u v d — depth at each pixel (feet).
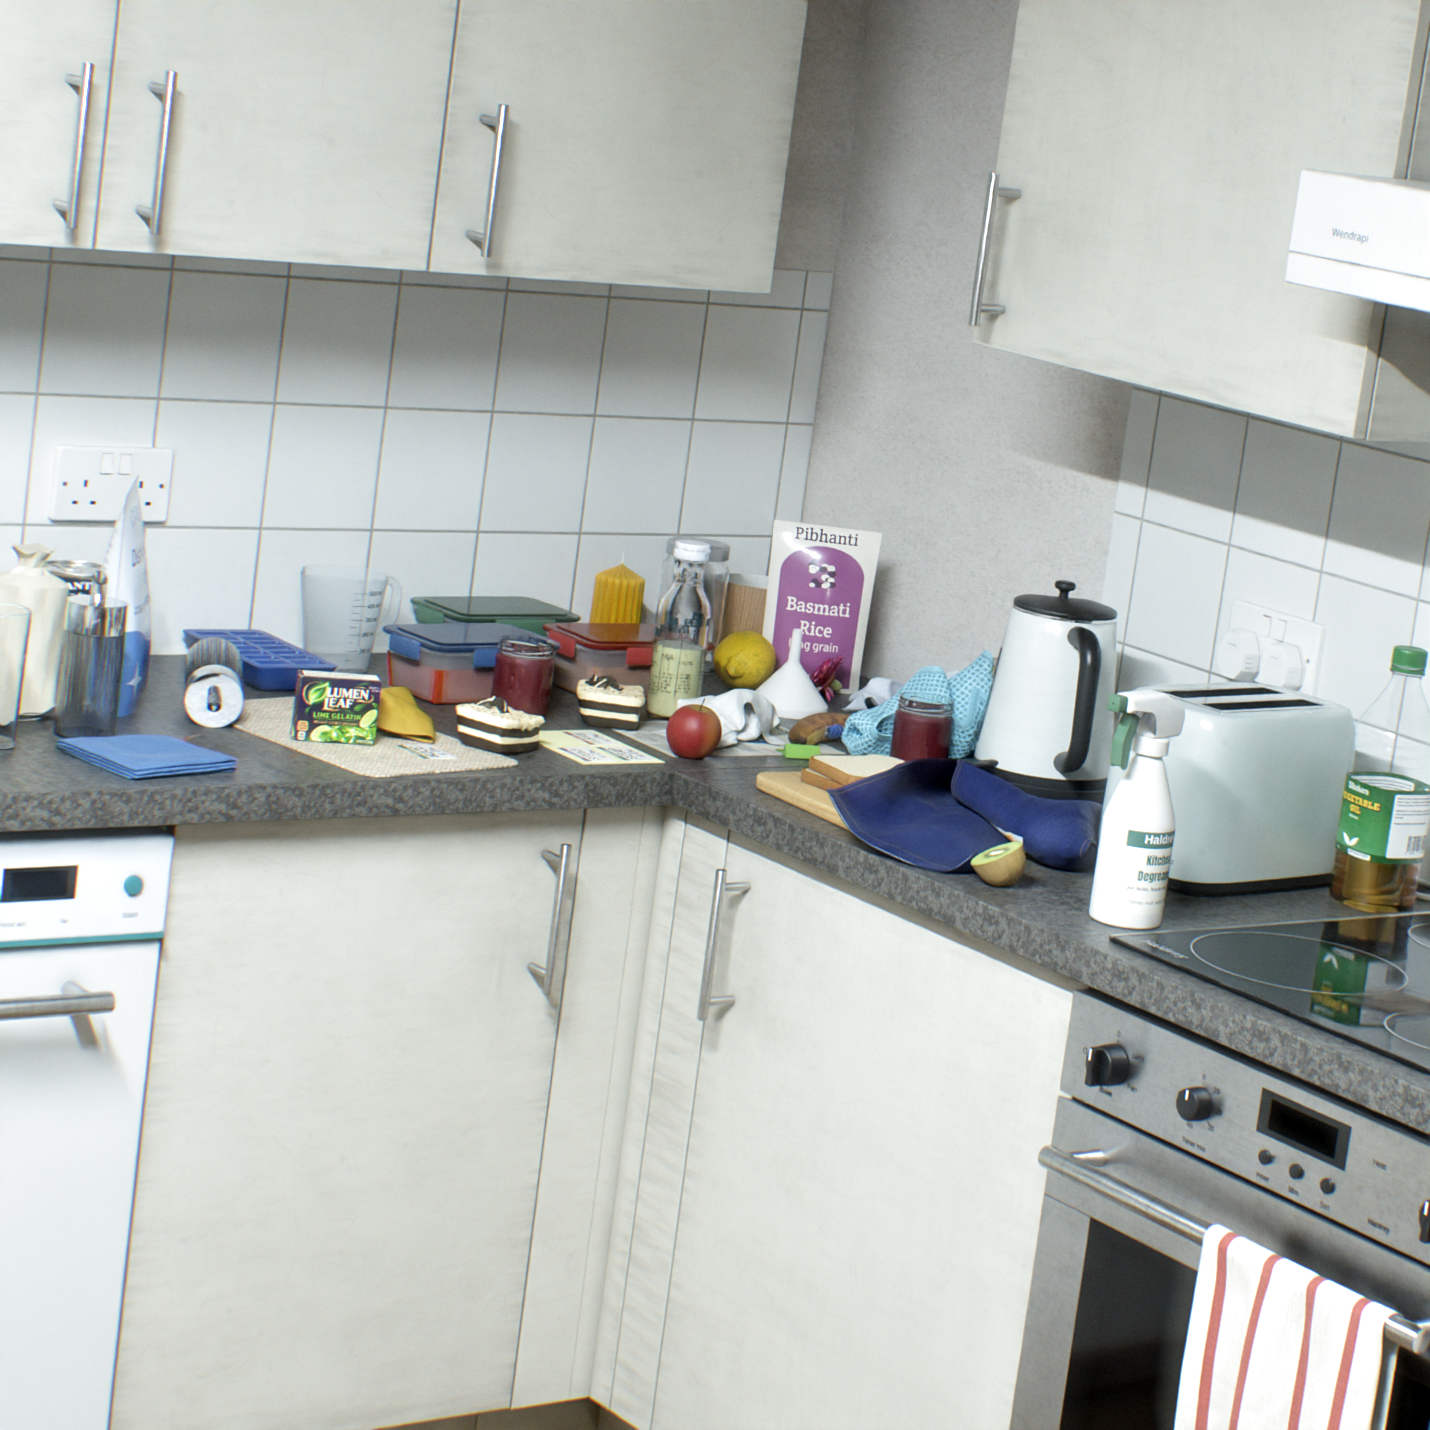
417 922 13.244
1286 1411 10.966
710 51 14.209
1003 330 13.611
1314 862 13.099
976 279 13.506
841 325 16.097
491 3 13.573
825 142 15.957
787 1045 13.246
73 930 12.334
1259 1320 11.000
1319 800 13.052
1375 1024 11.370
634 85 14.028
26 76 12.522
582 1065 13.828
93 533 14.178
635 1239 13.946
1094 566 14.853
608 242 14.100
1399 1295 10.886
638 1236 13.931
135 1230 12.785
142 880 12.440
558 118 13.850
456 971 13.391
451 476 15.114
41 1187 12.479
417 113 13.477
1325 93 12.376
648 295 15.529
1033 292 13.486
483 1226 13.698
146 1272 12.846
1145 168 13.039
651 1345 13.864
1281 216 12.529
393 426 14.898
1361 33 12.253
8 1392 12.561
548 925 13.602
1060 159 13.379
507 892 13.459
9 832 12.234
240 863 12.745
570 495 15.492
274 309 14.460
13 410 13.872
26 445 13.933
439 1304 13.647
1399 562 13.560
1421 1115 10.820
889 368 15.845
